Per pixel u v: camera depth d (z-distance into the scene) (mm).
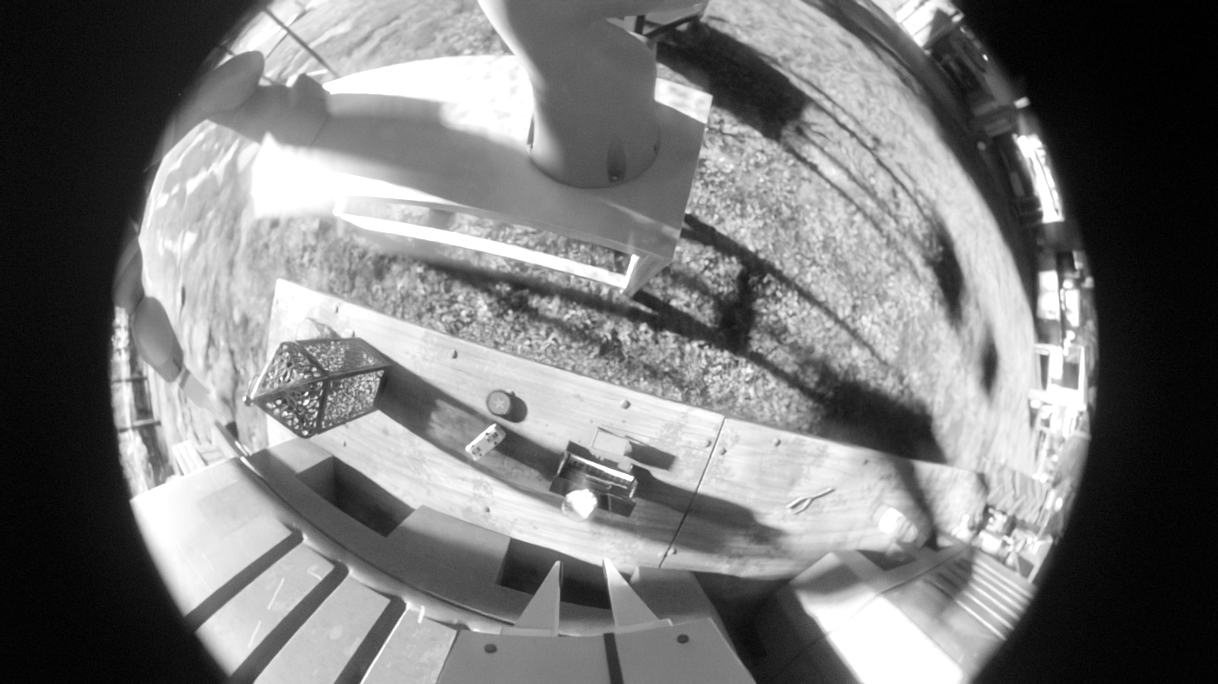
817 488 526
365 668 126
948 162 1032
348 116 423
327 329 469
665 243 476
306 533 249
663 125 458
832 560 502
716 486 514
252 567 125
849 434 1129
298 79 262
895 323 1096
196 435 986
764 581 543
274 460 332
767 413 1109
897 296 1088
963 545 397
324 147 427
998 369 1198
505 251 900
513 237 1025
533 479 502
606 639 109
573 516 389
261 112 210
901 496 548
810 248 1064
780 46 961
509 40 183
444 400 487
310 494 330
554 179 458
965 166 1022
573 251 1038
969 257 1083
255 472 271
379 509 501
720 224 1045
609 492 426
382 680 120
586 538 514
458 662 81
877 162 1032
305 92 313
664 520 516
